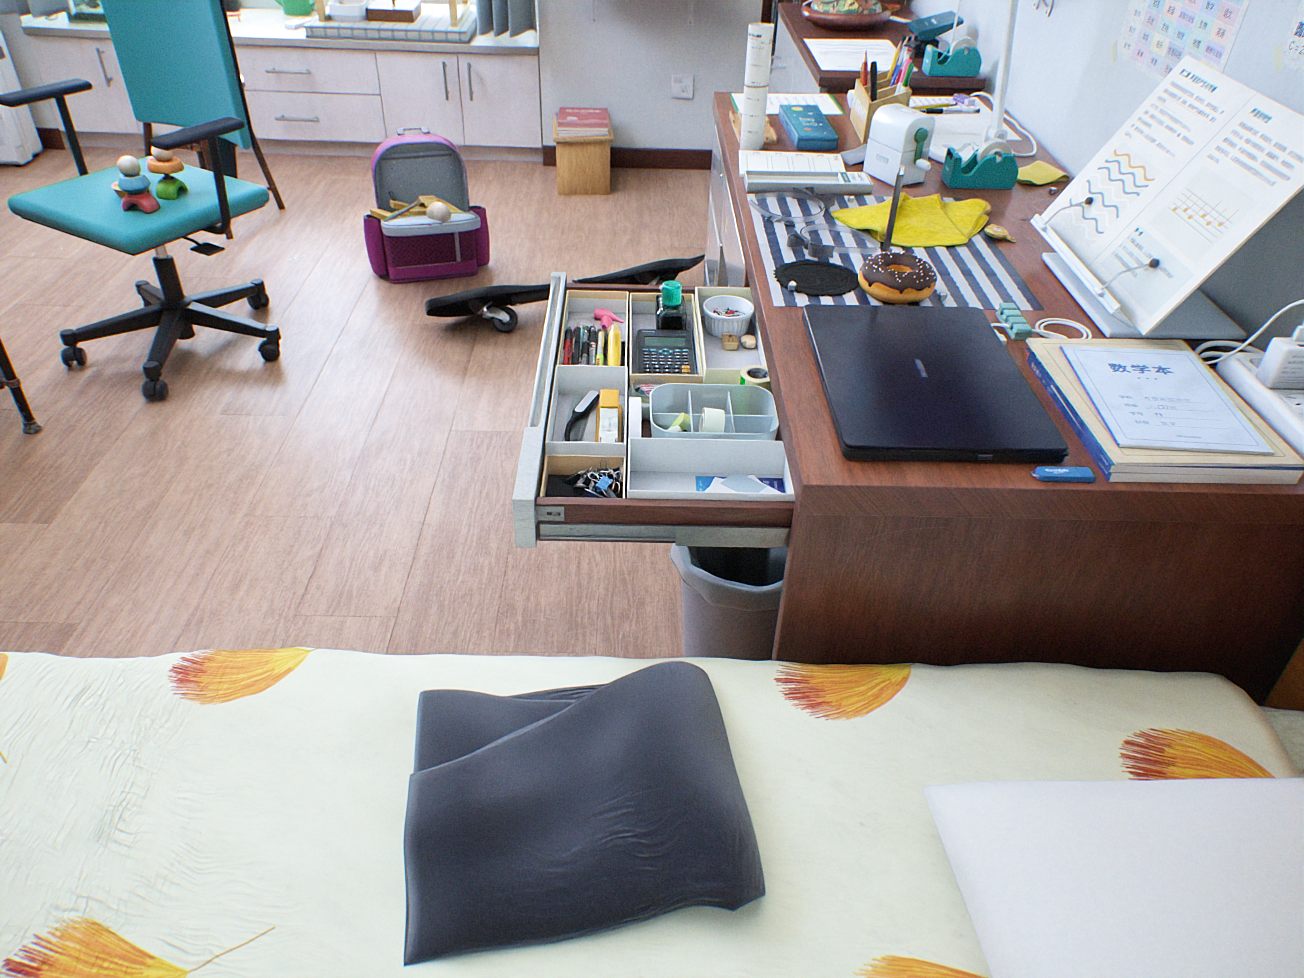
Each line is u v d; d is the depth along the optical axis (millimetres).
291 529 2064
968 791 835
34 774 915
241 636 1810
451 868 805
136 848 854
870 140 1685
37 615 1845
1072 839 762
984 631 1113
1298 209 1176
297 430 2368
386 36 3687
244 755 935
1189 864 735
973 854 789
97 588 1907
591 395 1286
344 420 2409
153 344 2486
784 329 1234
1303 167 1061
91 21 3742
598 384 1303
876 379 1097
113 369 2577
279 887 827
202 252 2356
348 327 2803
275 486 2184
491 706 948
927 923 816
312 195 3633
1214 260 1111
